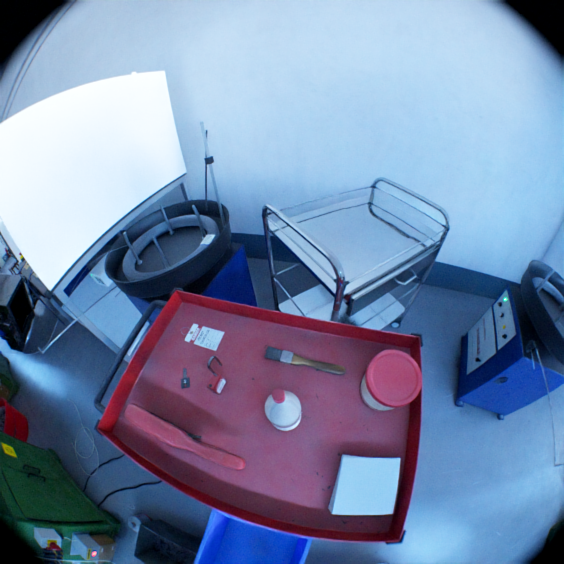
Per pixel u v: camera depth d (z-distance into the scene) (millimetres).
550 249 840
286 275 1801
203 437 367
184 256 888
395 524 207
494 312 895
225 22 538
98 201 729
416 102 730
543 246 886
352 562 458
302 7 436
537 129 396
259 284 1751
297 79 820
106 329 1228
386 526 216
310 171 1255
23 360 1189
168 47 648
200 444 304
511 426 737
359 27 482
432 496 639
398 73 638
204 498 262
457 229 1194
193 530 605
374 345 489
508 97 394
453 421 908
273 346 508
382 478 271
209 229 919
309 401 415
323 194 1354
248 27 573
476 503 493
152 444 345
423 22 313
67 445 780
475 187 932
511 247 1068
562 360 340
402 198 1200
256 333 534
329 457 334
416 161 991
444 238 826
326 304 1329
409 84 665
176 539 480
